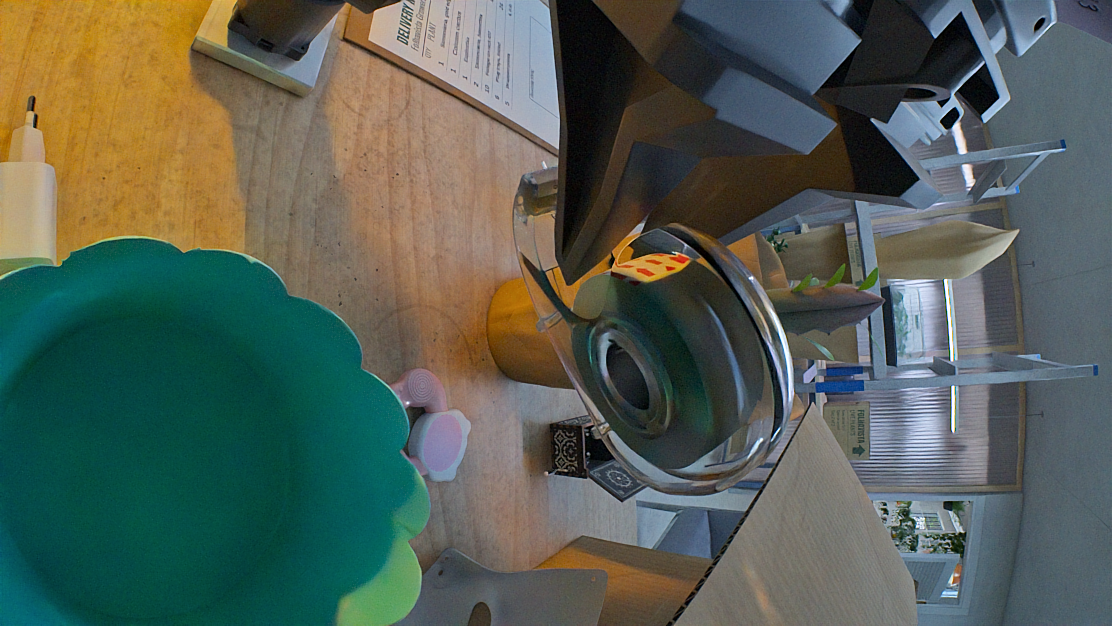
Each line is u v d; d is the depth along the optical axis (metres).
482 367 0.387
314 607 0.186
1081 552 1.265
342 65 0.296
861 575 0.196
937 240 1.306
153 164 0.198
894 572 0.241
